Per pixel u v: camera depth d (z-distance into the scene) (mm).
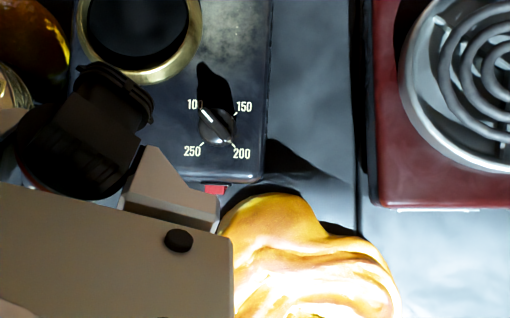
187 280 85
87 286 76
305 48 350
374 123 296
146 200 105
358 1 353
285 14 353
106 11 284
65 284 75
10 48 298
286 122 345
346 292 295
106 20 283
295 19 352
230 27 286
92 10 284
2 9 295
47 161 117
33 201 90
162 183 113
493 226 331
